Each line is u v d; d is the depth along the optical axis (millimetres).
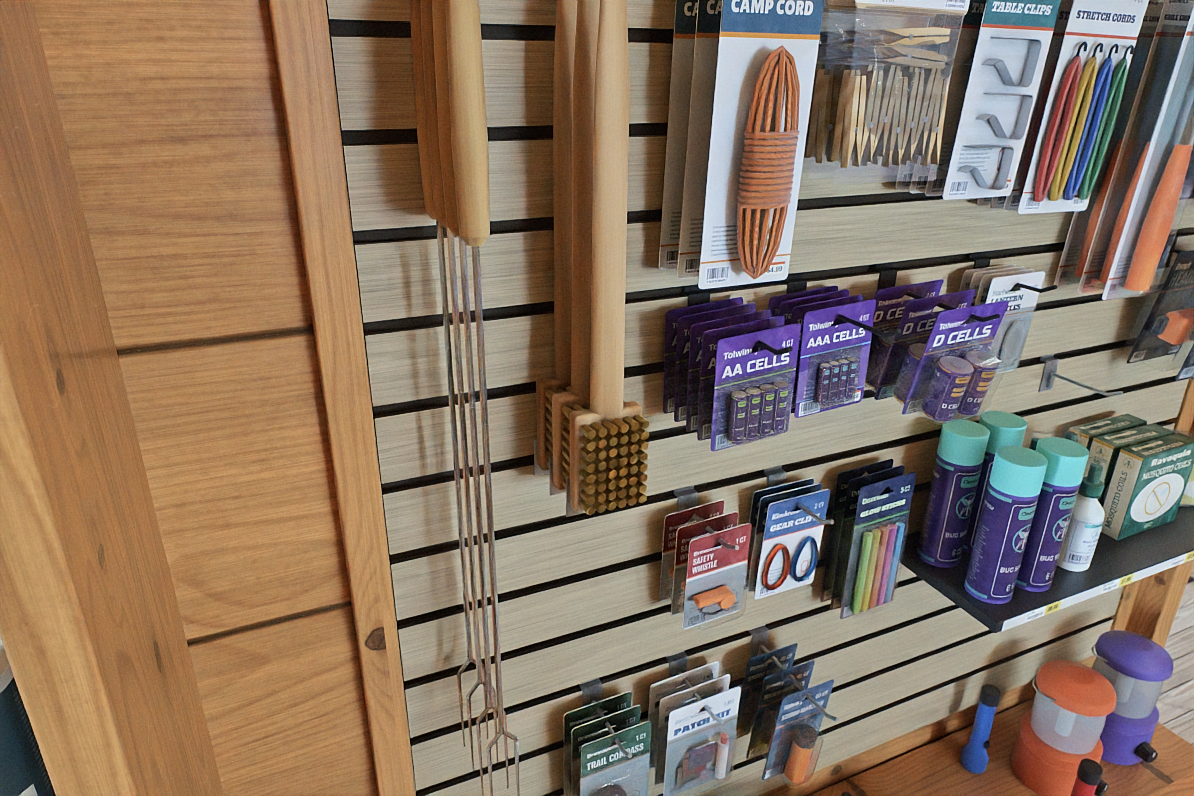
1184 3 850
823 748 1164
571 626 874
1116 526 1070
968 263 932
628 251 739
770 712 990
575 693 913
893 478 927
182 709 621
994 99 757
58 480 381
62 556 370
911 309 810
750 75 632
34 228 417
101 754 411
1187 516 1132
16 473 348
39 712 390
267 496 699
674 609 884
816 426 923
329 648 779
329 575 751
